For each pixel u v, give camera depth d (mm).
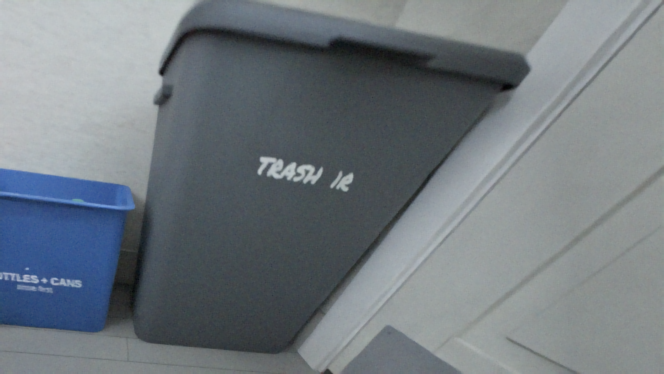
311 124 362
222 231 461
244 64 323
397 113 354
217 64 324
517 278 348
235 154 386
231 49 315
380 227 458
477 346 387
